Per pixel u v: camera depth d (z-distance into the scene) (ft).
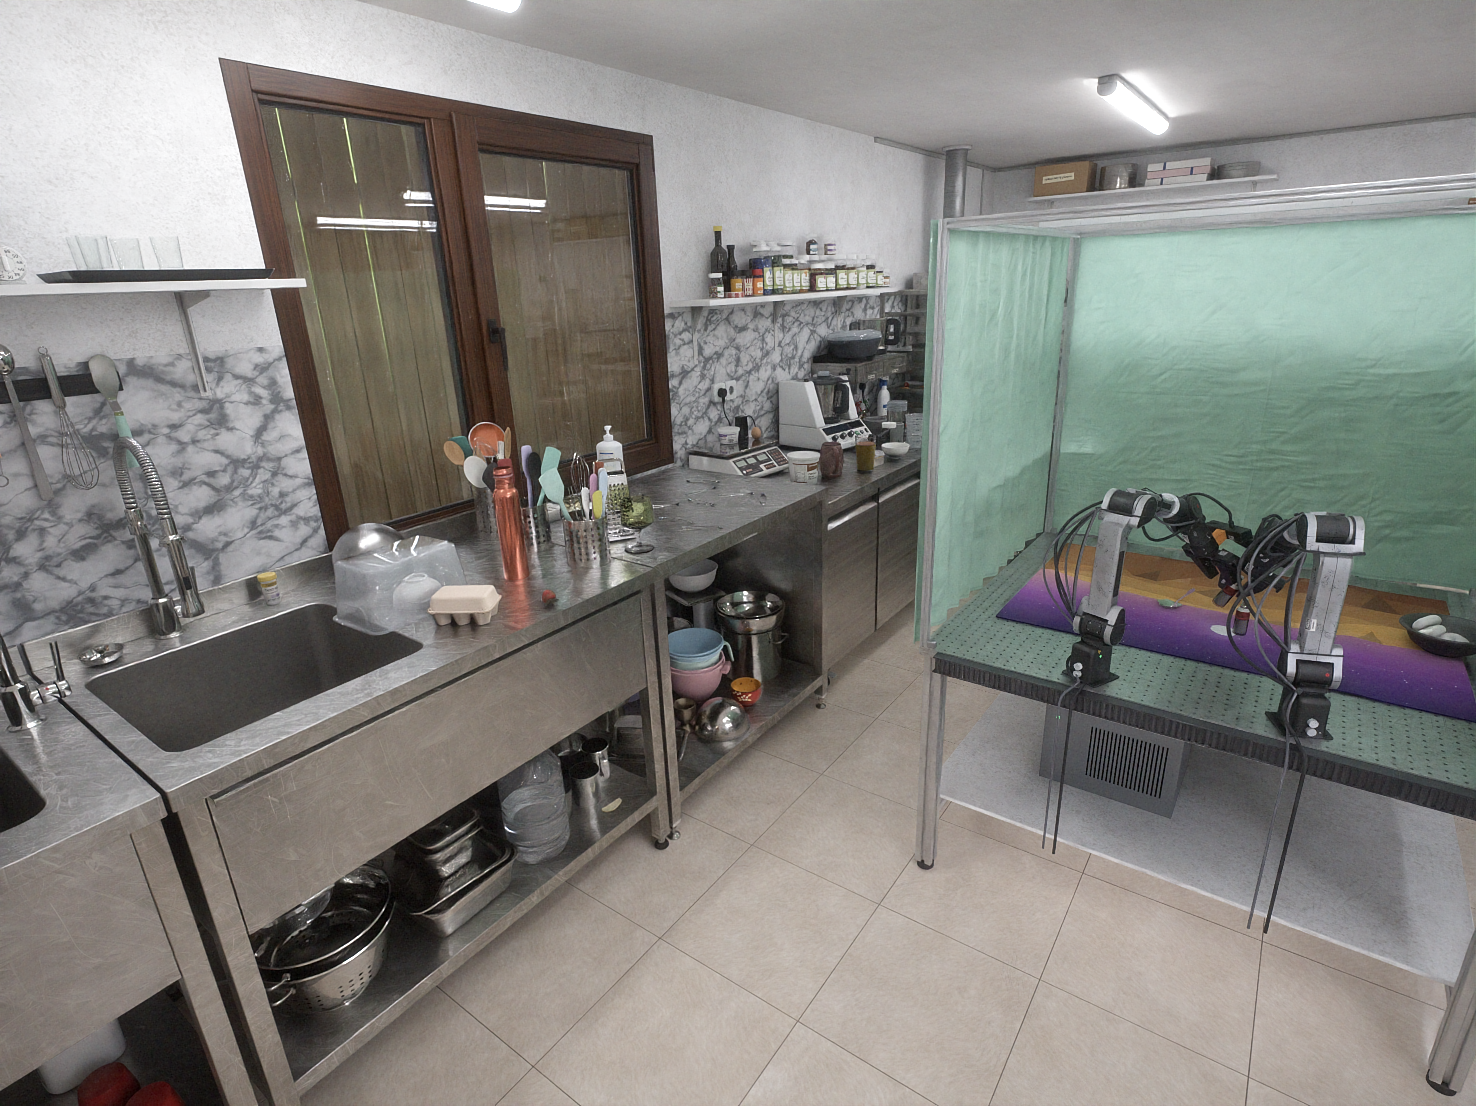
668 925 6.692
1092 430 8.674
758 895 6.977
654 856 7.508
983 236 6.296
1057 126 13.116
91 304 5.235
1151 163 16.373
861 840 7.603
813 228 12.296
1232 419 7.818
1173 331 7.888
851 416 12.292
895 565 11.215
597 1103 5.255
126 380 5.454
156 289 4.976
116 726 4.515
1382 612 6.714
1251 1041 5.490
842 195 12.843
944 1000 5.894
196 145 5.564
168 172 5.458
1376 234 6.790
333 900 5.687
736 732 8.464
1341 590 4.782
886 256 14.469
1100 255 8.120
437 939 5.791
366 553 6.309
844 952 6.350
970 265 6.181
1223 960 6.132
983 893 6.893
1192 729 5.261
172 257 5.558
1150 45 8.508
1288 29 8.130
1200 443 8.063
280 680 6.122
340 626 6.167
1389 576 7.394
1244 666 5.925
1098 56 8.864
